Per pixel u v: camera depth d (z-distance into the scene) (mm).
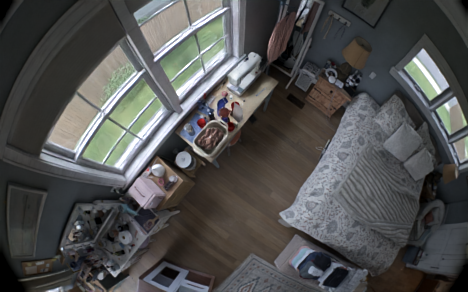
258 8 1433
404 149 1492
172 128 1627
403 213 1417
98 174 1043
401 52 1158
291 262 1558
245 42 1757
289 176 2336
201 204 2220
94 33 487
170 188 1589
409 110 1487
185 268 1895
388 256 1270
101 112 920
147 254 1950
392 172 1559
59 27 285
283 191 2276
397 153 1585
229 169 2365
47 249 542
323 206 1547
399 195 1507
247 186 2298
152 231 1510
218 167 2334
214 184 2303
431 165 1231
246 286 1836
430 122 1300
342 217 1501
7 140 213
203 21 1173
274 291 1794
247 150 2443
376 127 1818
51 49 310
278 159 2407
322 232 1475
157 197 1386
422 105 1306
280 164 2386
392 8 843
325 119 2594
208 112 1769
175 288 1327
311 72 2304
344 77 1966
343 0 1242
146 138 1530
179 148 2139
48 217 587
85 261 1012
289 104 2660
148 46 948
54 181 619
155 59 1053
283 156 2419
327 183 1639
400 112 1477
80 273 913
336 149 1838
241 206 2218
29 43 181
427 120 1350
